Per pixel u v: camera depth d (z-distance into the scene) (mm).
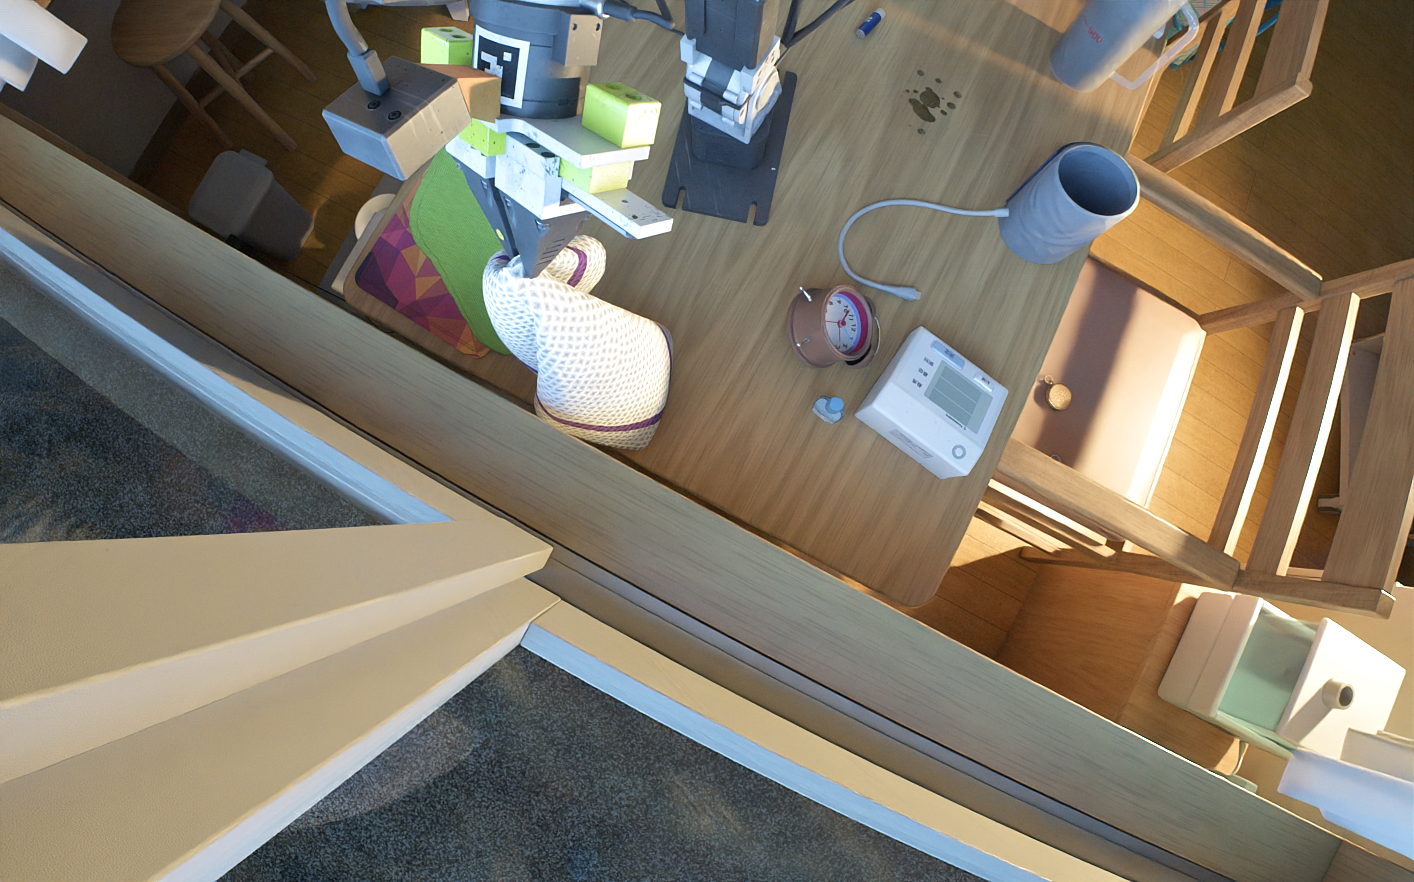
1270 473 1417
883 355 738
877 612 517
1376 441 648
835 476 726
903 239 750
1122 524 776
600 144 279
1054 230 664
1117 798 500
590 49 270
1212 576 769
